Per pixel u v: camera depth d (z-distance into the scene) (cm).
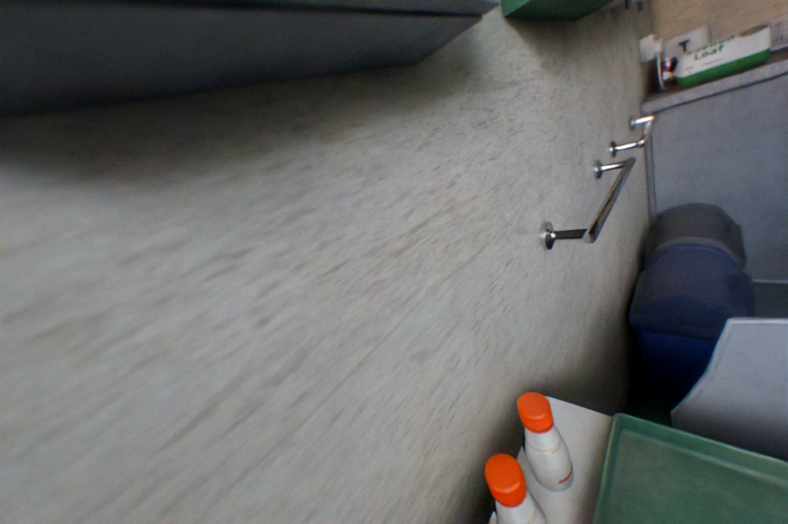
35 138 11.5
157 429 14.1
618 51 89.4
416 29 18.5
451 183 30.4
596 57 71.2
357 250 22.2
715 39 136.5
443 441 29.5
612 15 83.6
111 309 13.0
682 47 122.1
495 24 36.9
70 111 12.2
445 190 29.7
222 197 16.0
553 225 51.0
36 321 11.5
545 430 27.4
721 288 77.8
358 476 22.3
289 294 18.6
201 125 15.3
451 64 30.4
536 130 45.8
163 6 8.9
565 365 55.4
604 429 33.4
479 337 34.2
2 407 11.0
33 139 11.5
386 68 24.2
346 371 21.5
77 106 12.0
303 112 19.2
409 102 26.1
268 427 17.7
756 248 121.0
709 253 89.2
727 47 100.8
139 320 13.6
